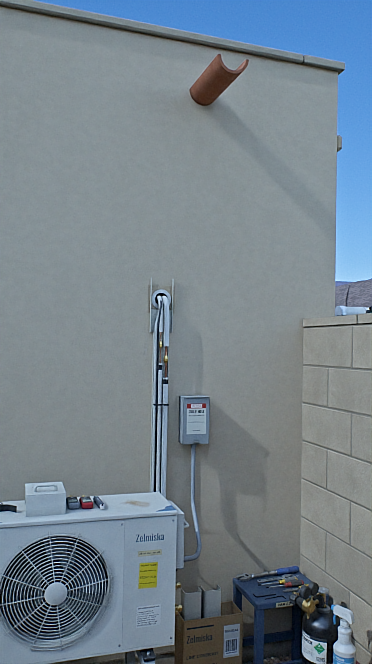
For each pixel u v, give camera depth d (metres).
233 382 2.861
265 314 2.924
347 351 2.585
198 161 2.827
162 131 2.772
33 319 2.566
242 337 2.881
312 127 3.031
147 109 2.751
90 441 2.634
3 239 2.533
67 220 2.622
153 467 2.694
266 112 2.949
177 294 2.779
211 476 2.815
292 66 3.001
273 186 2.953
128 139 2.718
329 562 2.681
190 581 2.770
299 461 2.967
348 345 2.578
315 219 3.026
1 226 2.531
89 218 2.653
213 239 2.843
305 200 3.009
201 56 2.843
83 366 2.631
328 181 3.055
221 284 2.852
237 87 2.900
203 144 2.837
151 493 2.474
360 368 2.491
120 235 2.697
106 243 2.676
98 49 2.682
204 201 2.832
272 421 2.924
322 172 3.045
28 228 2.567
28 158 2.573
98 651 2.123
